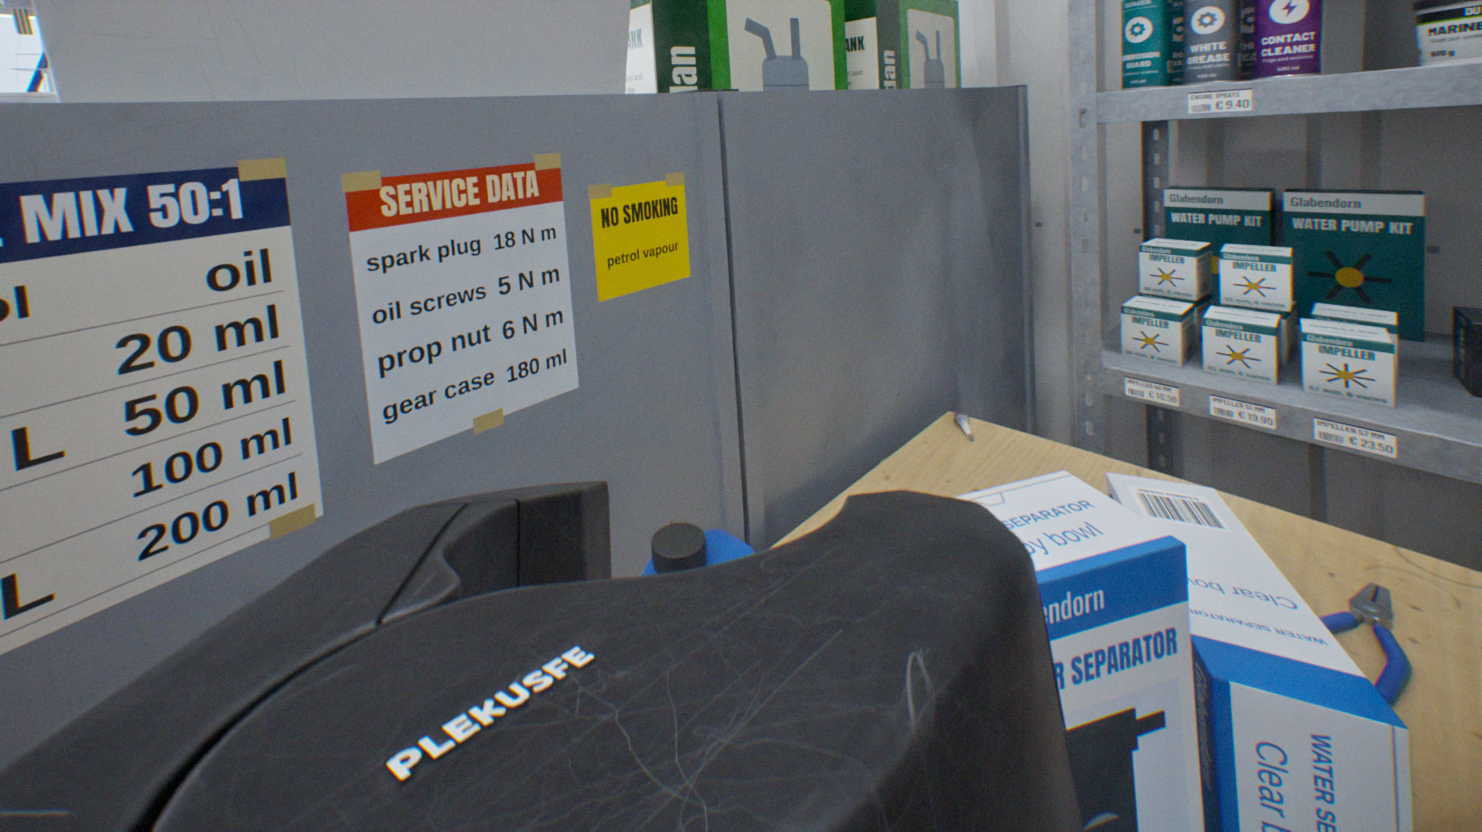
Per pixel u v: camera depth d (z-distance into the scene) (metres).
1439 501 1.153
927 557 0.072
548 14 0.650
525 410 0.605
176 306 0.429
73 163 0.396
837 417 0.956
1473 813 0.483
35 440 0.388
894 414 1.069
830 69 1.116
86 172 0.400
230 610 0.453
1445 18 0.788
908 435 1.102
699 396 0.760
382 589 0.072
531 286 0.607
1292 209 1.137
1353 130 1.148
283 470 0.471
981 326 1.302
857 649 0.055
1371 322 0.921
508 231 0.591
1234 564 0.511
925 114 1.131
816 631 0.058
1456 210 1.101
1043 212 1.555
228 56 0.476
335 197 0.493
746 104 0.811
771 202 0.846
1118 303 1.458
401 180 0.526
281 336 0.469
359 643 0.061
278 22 0.493
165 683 0.058
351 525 0.503
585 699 0.050
